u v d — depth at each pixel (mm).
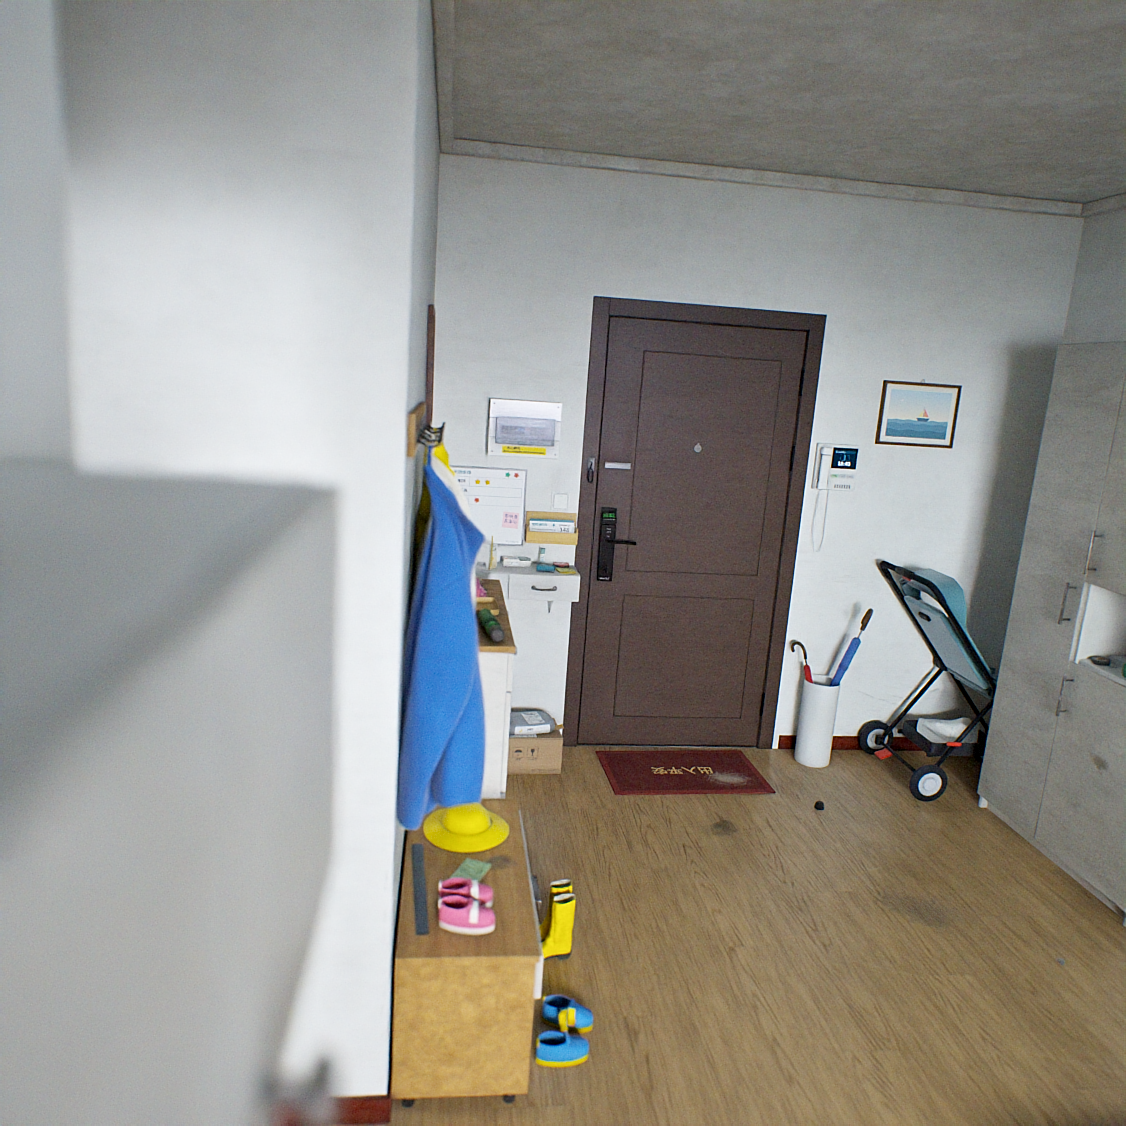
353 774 1896
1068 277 4097
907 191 3867
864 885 3249
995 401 4186
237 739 304
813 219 3898
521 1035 2103
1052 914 3144
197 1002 264
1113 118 2820
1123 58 2342
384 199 1655
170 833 230
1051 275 4085
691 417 4025
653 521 4110
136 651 231
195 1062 264
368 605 1820
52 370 675
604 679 4253
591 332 3876
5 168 594
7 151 595
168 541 356
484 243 3752
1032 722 3595
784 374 4034
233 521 409
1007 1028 2550
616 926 2903
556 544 4078
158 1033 227
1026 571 3669
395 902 2178
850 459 4128
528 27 2407
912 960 2831
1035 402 4212
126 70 1557
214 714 270
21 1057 150
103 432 1684
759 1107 2208
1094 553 3289
